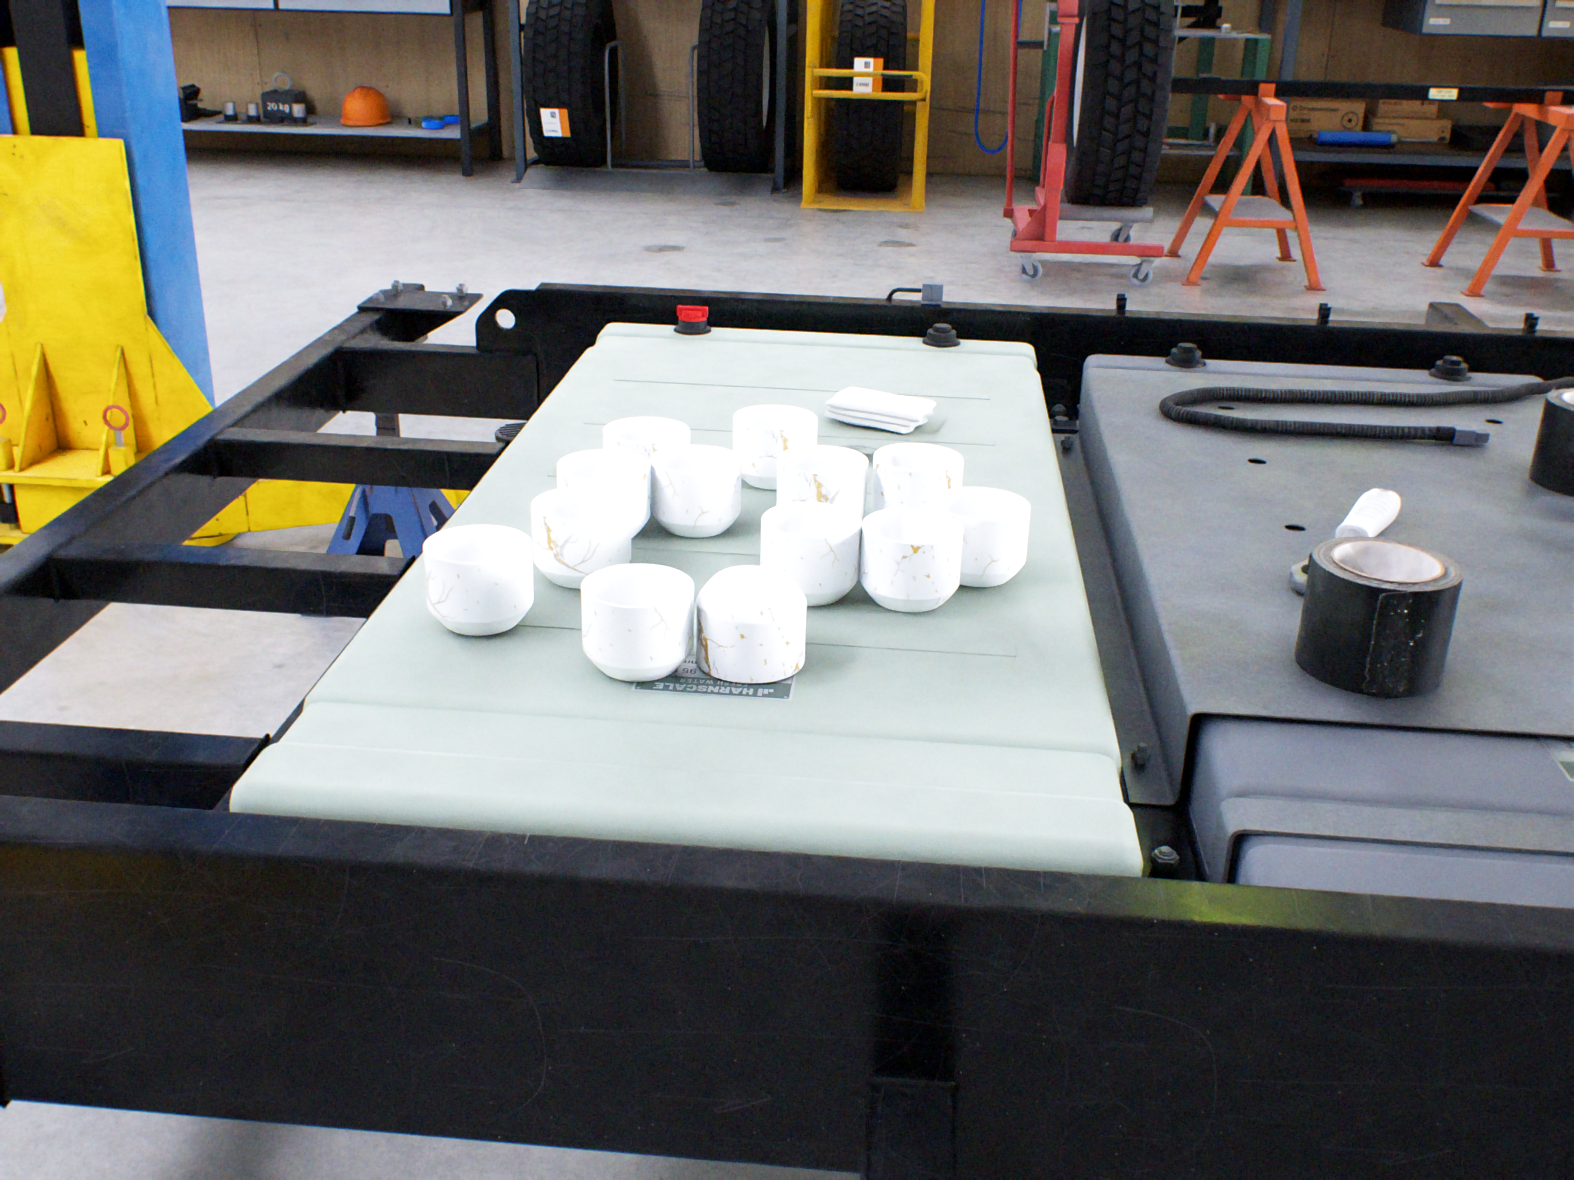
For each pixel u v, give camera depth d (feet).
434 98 24.057
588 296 7.474
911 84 23.372
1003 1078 3.066
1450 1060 2.959
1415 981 2.899
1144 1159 3.112
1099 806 3.434
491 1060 3.159
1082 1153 3.120
